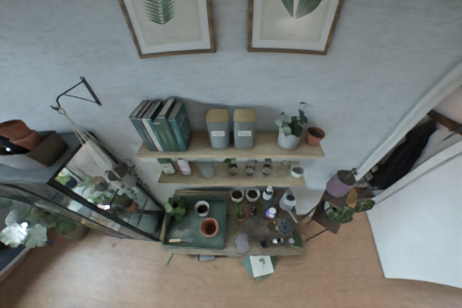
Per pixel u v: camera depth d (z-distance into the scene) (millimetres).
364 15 443
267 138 842
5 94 686
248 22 476
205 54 578
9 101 718
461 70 537
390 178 1641
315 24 469
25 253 1638
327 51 548
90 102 736
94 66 593
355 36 495
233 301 1438
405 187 1453
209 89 696
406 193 1428
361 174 1213
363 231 1847
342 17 455
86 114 796
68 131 900
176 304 1411
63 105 742
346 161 1096
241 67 617
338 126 841
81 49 535
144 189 1453
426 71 562
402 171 1554
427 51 507
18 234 1219
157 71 628
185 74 641
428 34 468
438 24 449
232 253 1060
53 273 1533
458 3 418
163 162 940
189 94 716
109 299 1399
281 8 442
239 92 706
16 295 1420
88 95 703
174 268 1654
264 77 647
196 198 1290
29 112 774
